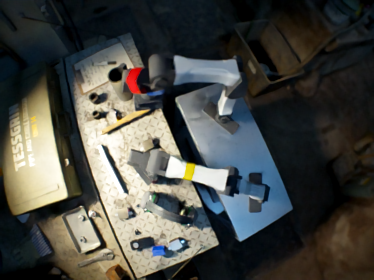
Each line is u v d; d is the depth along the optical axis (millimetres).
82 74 898
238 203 881
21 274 654
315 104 2012
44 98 705
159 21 2015
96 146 837
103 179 811
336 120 2006
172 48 1949
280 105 1944
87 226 755
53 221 742
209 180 546
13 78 708
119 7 2023
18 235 699
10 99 686
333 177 1821
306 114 1965
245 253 1591
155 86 474
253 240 1624
